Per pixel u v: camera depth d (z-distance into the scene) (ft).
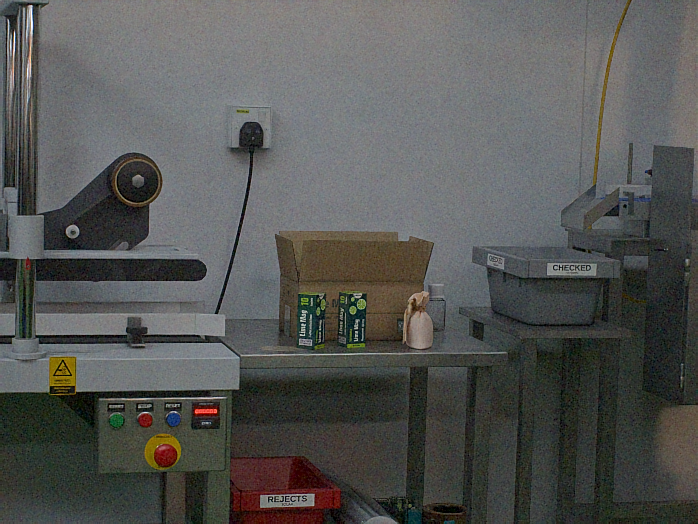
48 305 10.434
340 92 11.604
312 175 11.611
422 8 11.689
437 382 11.978
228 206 11.488
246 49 11.415
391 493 11.973
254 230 11.548
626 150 12.163
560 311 10.788
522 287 10.799
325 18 11.528
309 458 11.800
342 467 11.865
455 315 11.963
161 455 9.381
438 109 11.787
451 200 11.874
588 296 10.812
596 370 12.269
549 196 12.052
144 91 11.274
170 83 11.311
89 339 10.038
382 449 11.925
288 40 11.480
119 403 9.435
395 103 11.707
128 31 11.210
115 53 11.203
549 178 12.039
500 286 11.215
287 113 11.527
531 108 11.955
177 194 11.394
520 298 10.861
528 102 11.945
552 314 10.779
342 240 10.215
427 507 10.885
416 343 10.093
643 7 12.090
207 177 11.433
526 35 11.894
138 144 11.298
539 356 12.150
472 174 11.894
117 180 10.110
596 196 12.140
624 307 12.276
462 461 12.082
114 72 11.213
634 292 12.284
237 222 11.514
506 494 12.189
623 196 12.191
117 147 11.265
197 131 11.387
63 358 9.341
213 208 11.464
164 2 11.250
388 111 11.700
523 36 11.889
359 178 11.695
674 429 12.468
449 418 12.026
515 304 10.969
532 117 11.963
